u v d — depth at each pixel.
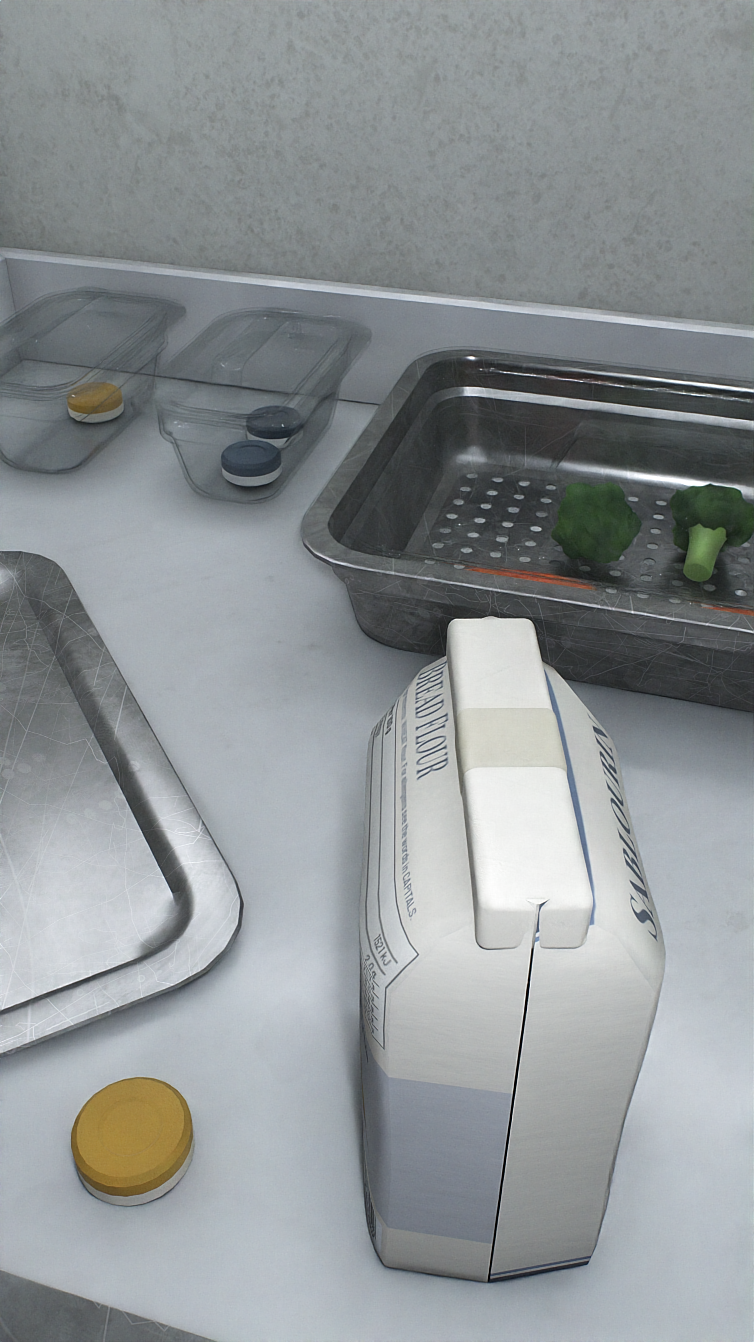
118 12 0.715
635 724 0.533
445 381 0.715
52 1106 0.378
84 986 0.407
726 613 0.490
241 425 0.781
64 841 0.471
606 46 0.650
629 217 0.700
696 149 0.667
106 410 0.770
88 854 0.466
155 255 0.804
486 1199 0.300
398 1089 0.276
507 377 0.712
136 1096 0.364
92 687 0.542
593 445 0.713
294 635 0.588
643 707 0.543
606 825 0.272
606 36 0.647
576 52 0.656
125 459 0.741
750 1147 0.367
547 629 0.531
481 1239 0.313
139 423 0.783
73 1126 0.358
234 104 0.728
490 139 0.696
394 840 0.276
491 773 0.262
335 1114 0.376
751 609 0.573
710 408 0.687
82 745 0.518
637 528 0.626
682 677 0.529
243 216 0.769
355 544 0.583
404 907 0.258
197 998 0.412
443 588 0.528
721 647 0.504
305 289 0.771
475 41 0.667
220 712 0.539
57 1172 0.360
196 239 0.788
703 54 0.638
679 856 0.467
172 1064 0.390
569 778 0.277
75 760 0.510
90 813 0.484
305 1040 0.398
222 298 0.792
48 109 0.764
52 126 0.770
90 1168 0.345
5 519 0.680
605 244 0.713
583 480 0.717
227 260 0.791
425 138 0.707
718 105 0.651
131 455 0.746
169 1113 0.359
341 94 0.706
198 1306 0.328
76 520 0.679
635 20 0.638
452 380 0.718
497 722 0.275
